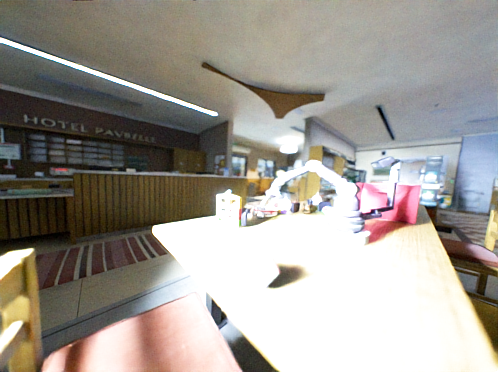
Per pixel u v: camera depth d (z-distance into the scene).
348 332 0.234
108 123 3.505
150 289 1.095
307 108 3.097
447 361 0.200
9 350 0.295
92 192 1.802
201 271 0.374
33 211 1.752
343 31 1.480
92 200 1.808
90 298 1.005
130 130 3.782
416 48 1.642
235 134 5.115
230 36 1.569
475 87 2.269
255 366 0.665
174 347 0.395
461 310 0.281
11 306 0.327
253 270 0.314
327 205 1.085
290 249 0.505
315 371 0.185
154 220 2.284
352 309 0.276
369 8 1.277
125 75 2.238
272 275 0.316
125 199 2.017
